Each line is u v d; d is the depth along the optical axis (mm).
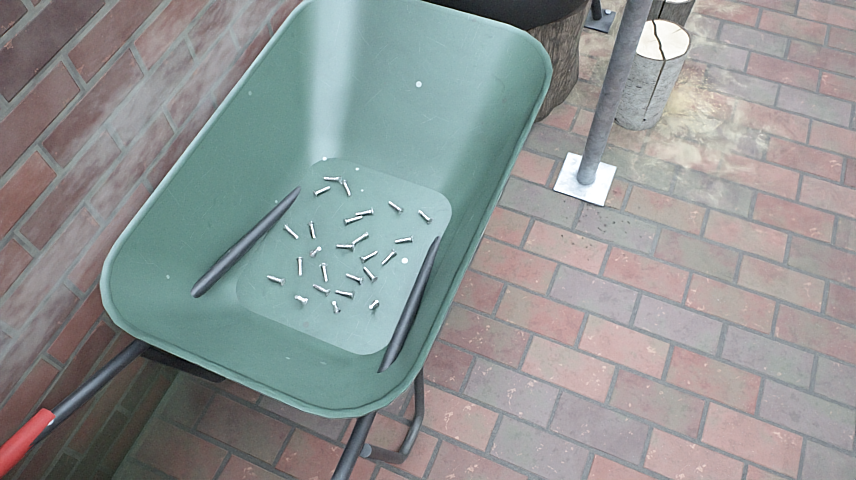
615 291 1662
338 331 1265
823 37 2093
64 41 958
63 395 1218
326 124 1472
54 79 964
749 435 1476
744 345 1583
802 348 1577
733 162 1855
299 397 984
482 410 1518
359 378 1137
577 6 1609
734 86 1998
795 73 2019
